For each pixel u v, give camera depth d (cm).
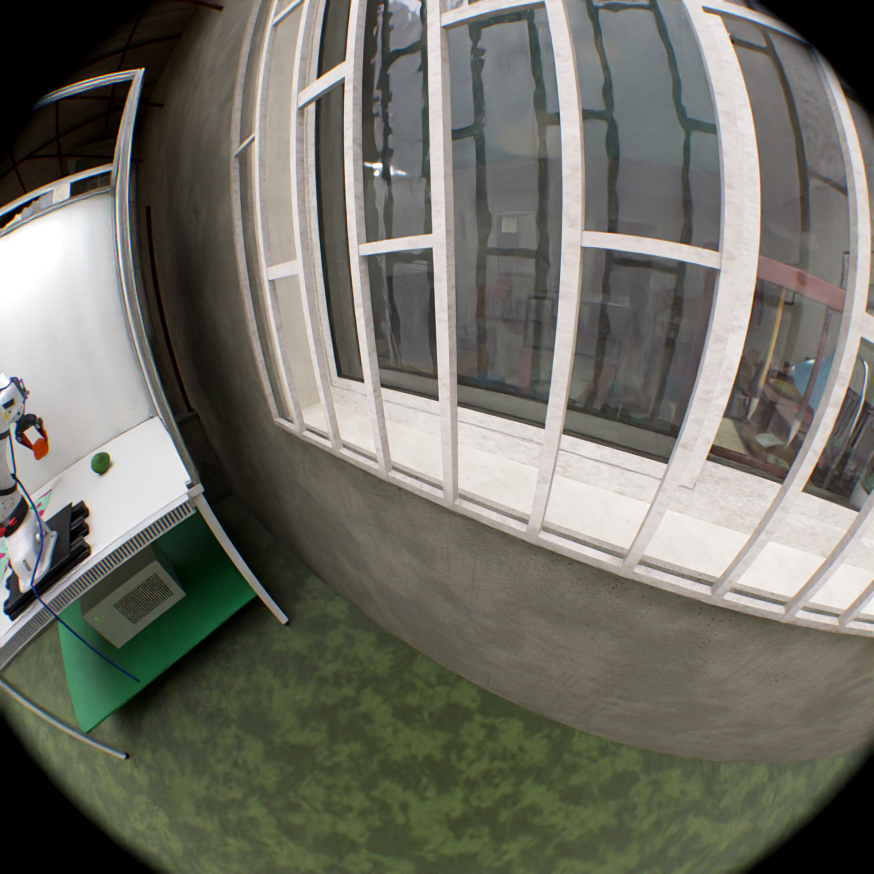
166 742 41.9
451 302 27.0
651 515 24.2
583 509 38.4
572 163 15.5
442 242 23.9
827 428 12.0
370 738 65.7
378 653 93.1
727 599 22.1
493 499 41.0
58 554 29.7
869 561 15.2
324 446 51.8
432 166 20.6
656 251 15.8
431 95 16.7
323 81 19.4
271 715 66.7
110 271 65.5
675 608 30.0
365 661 90.0
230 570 95.0
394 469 48.4
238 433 95.7
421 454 50.7
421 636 83.4
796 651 19.1
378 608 92.1
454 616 62.8
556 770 54.1
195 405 134.1
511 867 25.5
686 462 20.6
